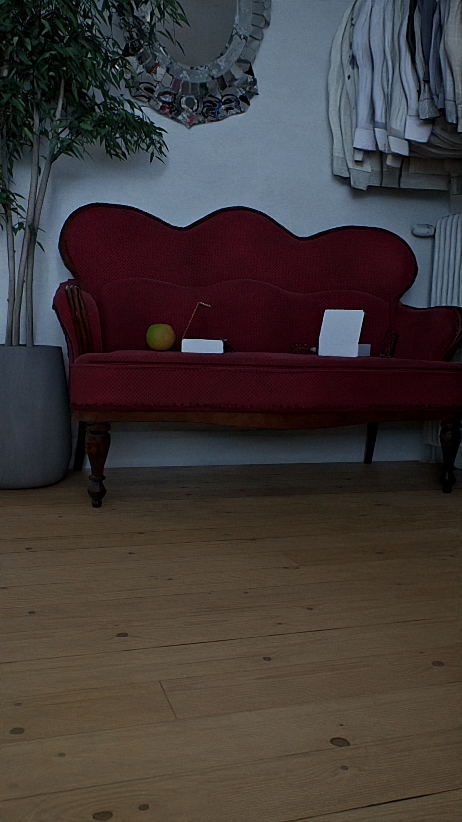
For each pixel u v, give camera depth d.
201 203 2.844
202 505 2.263
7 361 2.313
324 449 3.111
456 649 1.269
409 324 2.791
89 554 1.731
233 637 1.286
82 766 0.891
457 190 2.964
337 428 3.139
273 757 0.925
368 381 2.392
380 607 1.455
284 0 2.856
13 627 1.296
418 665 1.201
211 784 0.865
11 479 2.340
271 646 1.255
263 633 1.308
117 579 1.564
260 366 2.250
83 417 2.150
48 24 2.124
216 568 1.661
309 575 1.635
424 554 1.827
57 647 1.221
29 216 2.376
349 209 3.042
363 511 2.259
